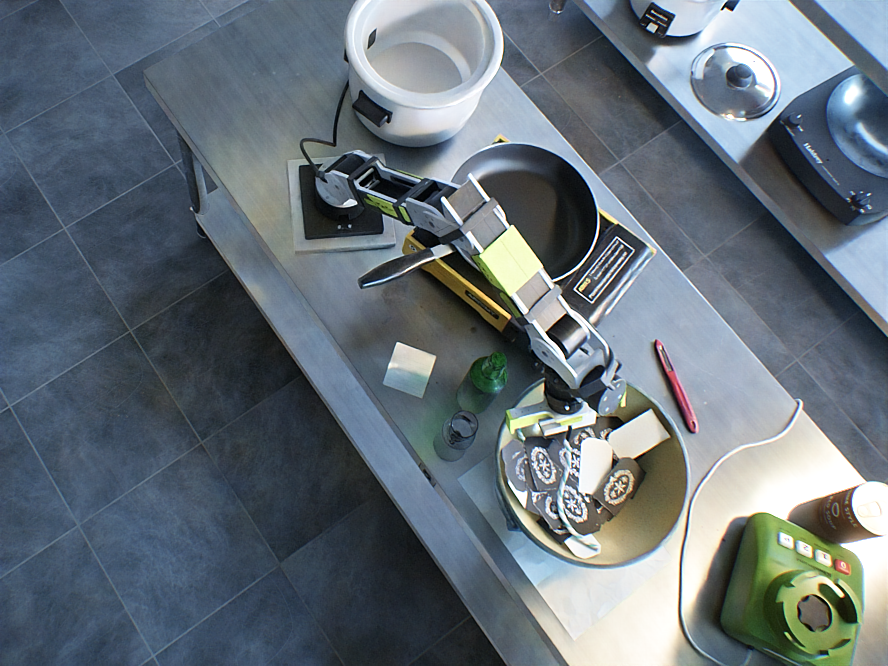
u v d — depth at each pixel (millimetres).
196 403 2489
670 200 2751
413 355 1724
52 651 2255
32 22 2924
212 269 2632
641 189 2762
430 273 1786
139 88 2845
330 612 2304
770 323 2616
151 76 1933
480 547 1622
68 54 2884
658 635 1556
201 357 2537
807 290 2656
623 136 2827
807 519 1633
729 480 1655
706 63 2674
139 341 2549
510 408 1587
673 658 1543
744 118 2621
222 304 2595
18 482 2401
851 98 2578
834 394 2545
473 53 1827
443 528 2192
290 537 2368
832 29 2051
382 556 2357
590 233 1667
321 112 1912
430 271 1752
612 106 2866
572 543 1550
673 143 2823
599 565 1495
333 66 1954
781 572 1514
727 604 1543
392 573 2342
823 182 2457
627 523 1586
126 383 2504
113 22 2932
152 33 2921
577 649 1545
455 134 1901
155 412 2477
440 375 1712
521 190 1728
